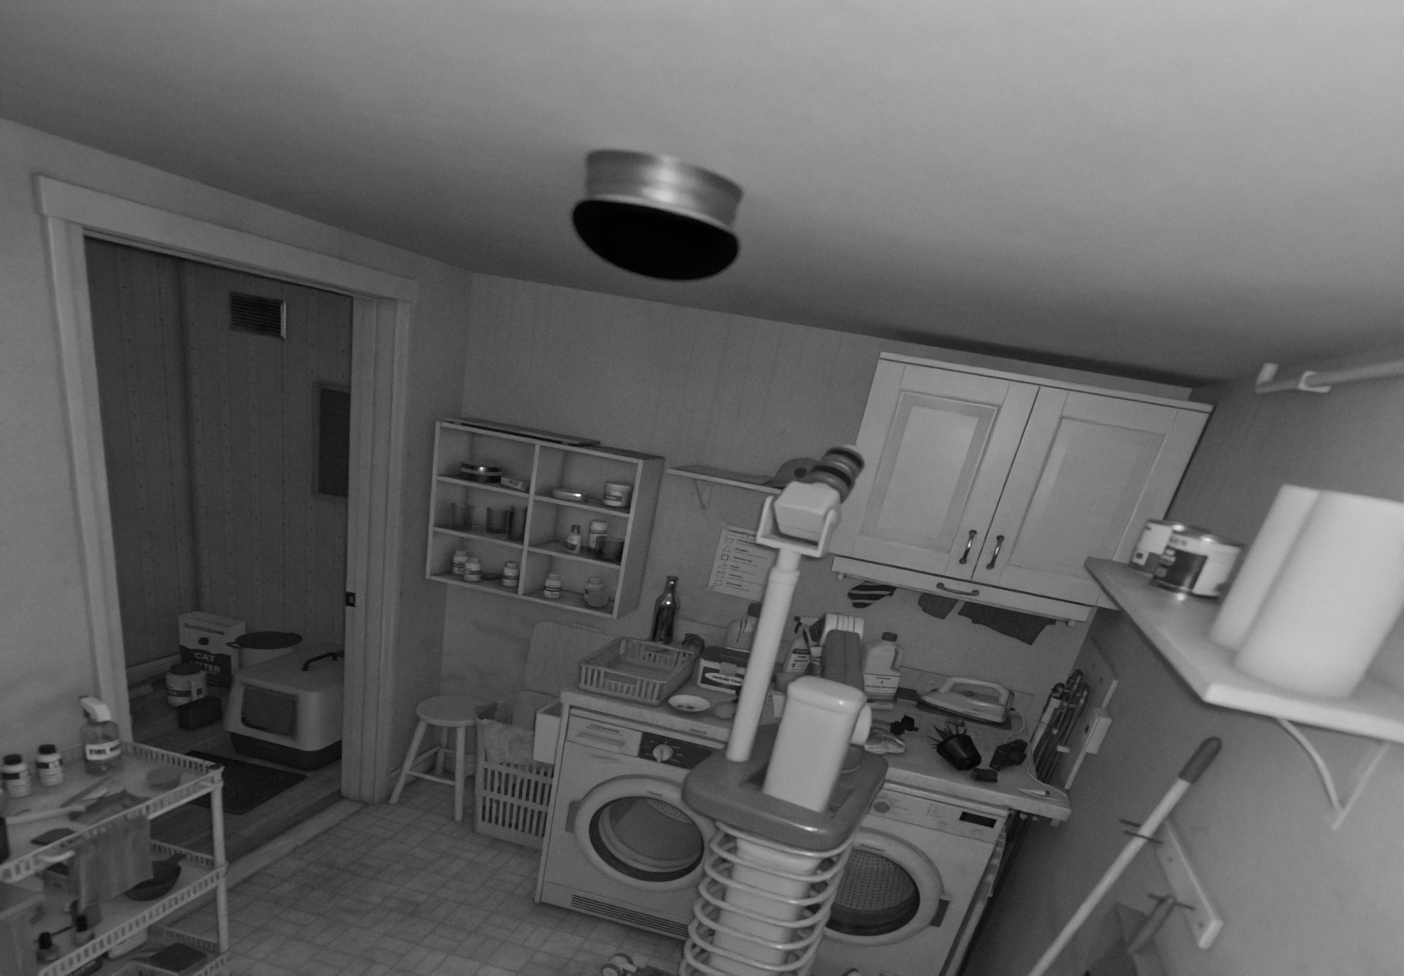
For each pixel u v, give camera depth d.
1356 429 1.147
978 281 1.186
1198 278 0.936
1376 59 0.413
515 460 2.605
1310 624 0.760
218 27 0.669
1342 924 0.823
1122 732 1.762
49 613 1.556
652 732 2.142
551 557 2.695
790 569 1.412
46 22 0.736
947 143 0.641
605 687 2.128
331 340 2.953
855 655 1.719
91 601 1.611
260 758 2.964
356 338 2.217
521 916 2.381
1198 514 1.736
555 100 0.704
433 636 2.846
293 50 0.694
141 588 3.238
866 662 2.422
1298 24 0.394
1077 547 2.045
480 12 0.548
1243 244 0.773
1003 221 0.840
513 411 2.553
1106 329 1.418
